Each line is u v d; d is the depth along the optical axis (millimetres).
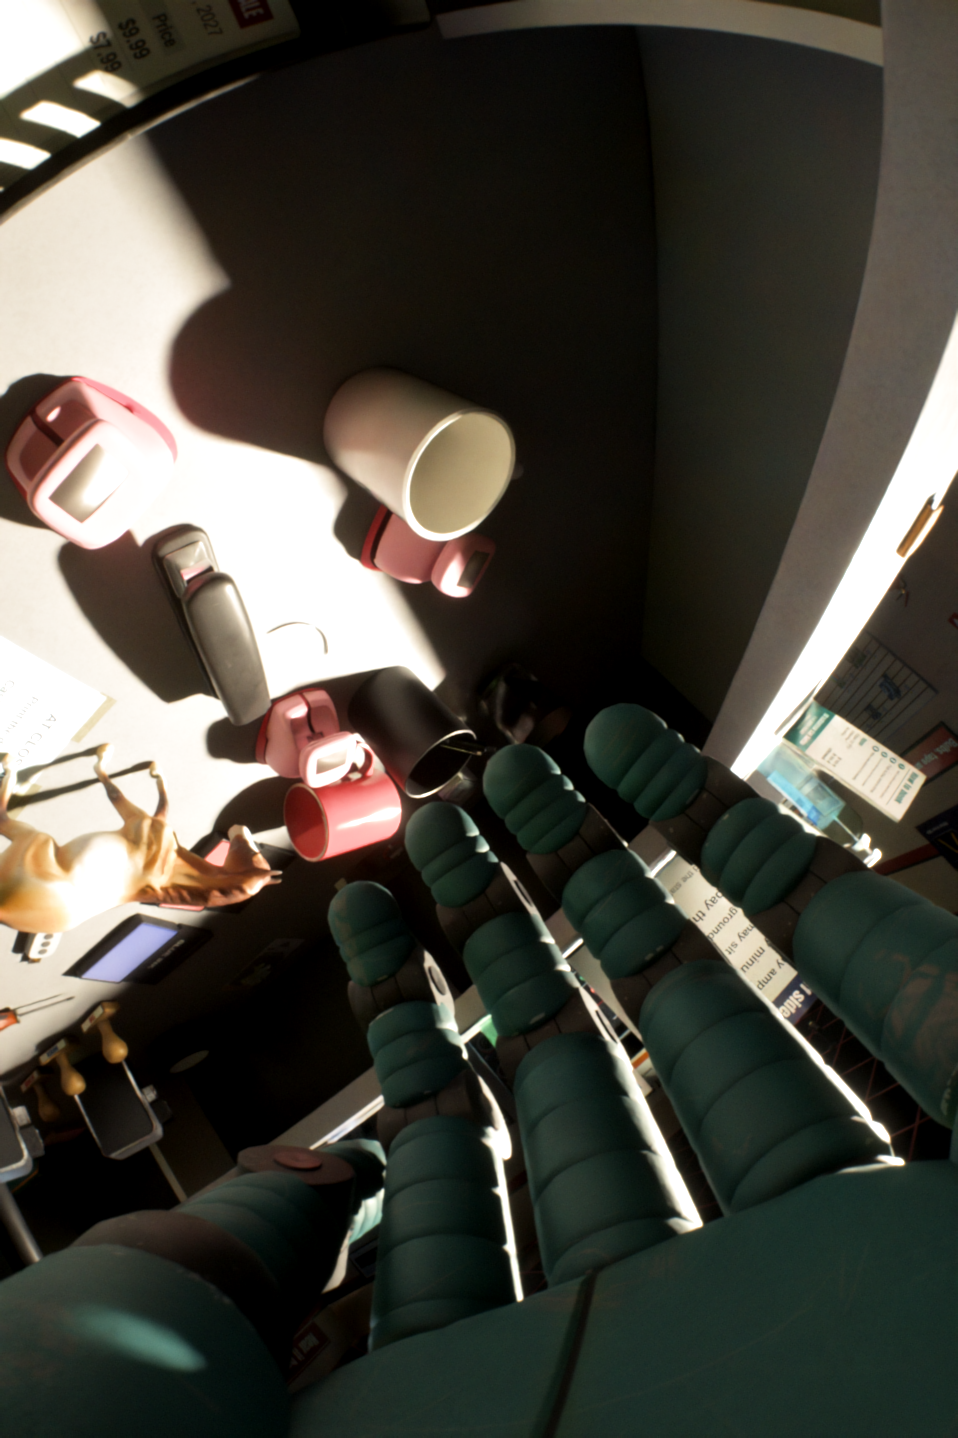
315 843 546
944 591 2648
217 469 293
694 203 292
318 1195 58
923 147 70
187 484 287
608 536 630
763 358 366
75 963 510
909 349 141
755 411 416
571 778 949
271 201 197
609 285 359
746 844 63
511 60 179
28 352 180
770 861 61
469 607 556
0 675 278
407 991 91
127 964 556
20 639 275
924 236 100
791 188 226
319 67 146
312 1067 878
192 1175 720
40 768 341
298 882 725
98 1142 584
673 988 65
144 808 442
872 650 3520
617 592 749
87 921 482
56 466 184
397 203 232
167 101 125
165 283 200
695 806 70
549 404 422
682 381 457
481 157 231
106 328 198
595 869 84
